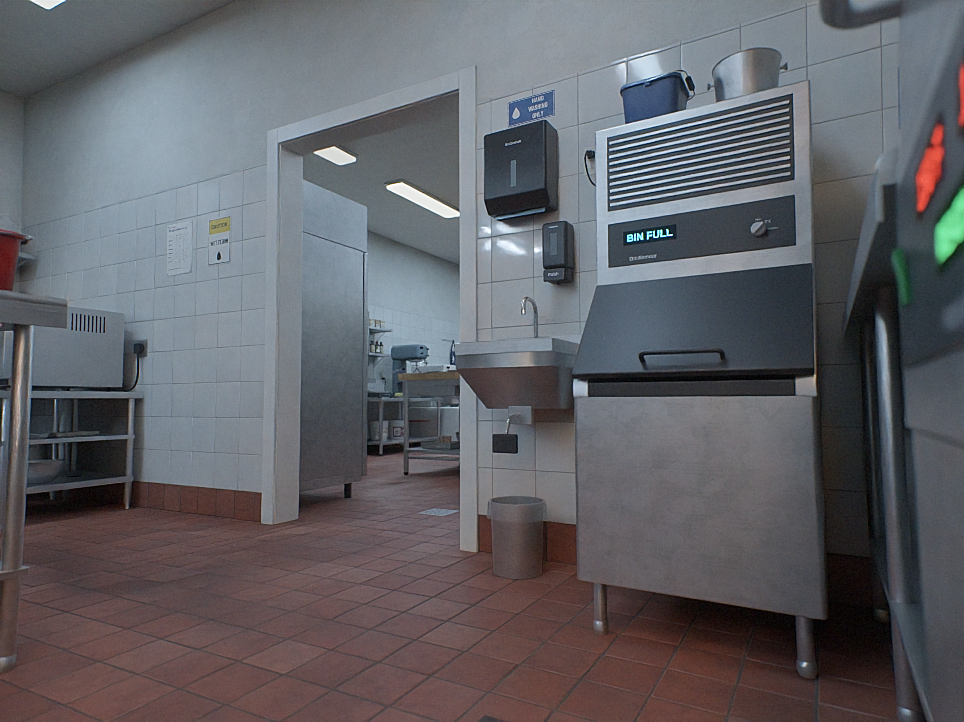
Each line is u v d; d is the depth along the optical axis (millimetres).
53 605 1986
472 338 2651
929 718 807
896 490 1254
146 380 3842
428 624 1765
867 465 1841
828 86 2040
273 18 3413
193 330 3639
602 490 1652
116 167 4114
